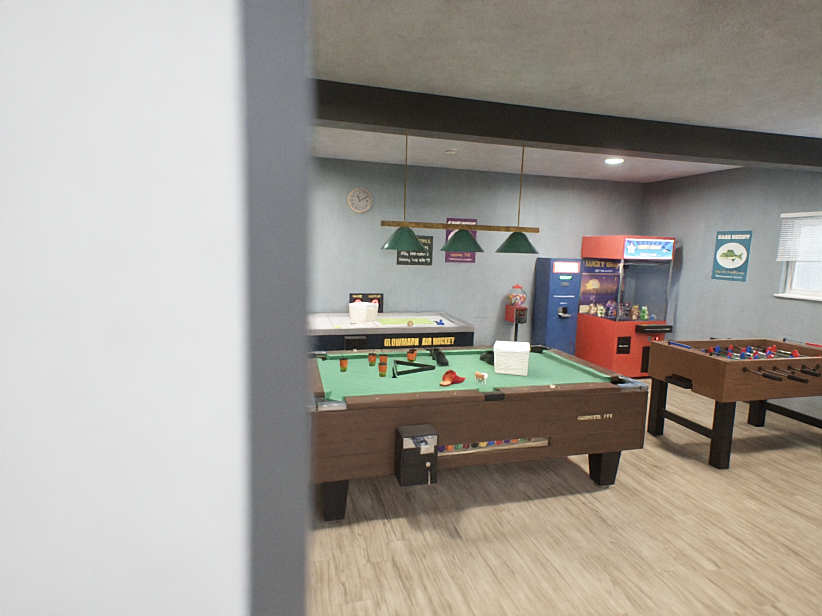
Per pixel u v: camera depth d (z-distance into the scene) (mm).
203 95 459
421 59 2588
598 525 2932
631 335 6174
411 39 2345
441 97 3183
